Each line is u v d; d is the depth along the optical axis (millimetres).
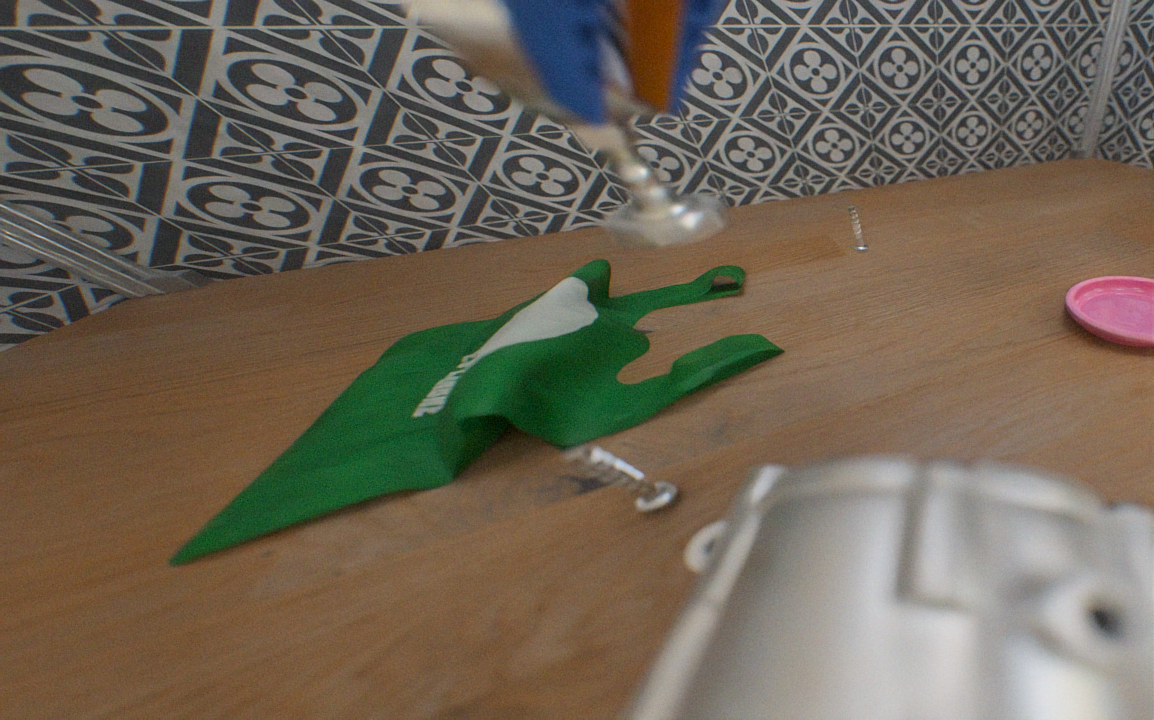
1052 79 850
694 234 191
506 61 124
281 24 426
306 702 162
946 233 593
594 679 165
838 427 277
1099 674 82
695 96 616
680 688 94
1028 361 331
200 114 443
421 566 207
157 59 410
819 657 82
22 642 184
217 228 505
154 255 499
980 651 83
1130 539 126
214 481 257
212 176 476
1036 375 316
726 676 86
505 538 218
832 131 736
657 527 220
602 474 191
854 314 405
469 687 164
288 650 177
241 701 163
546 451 268
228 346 396
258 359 374
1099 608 94
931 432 271
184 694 166
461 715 157
